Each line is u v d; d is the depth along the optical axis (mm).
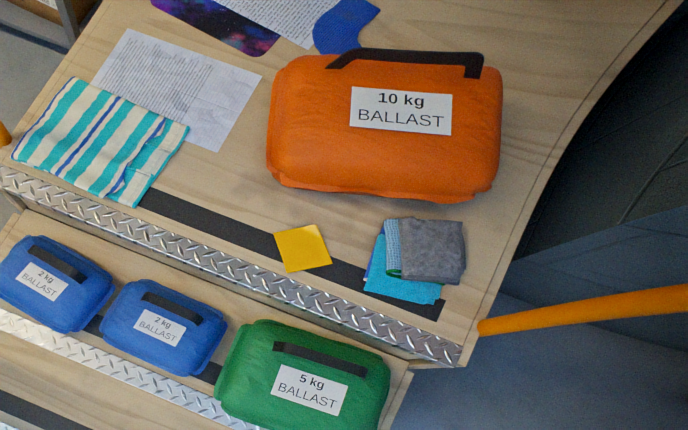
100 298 930
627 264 990
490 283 807
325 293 797
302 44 899
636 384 1269
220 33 902
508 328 719
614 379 1271
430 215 828
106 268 986
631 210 886
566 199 1070
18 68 1472
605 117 1149
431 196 780
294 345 816
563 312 612
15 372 1110
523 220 830
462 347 778
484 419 1250
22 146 840
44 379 1106
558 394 1263
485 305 799
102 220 826
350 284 801
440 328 787
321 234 821
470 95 736
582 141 1160
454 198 780
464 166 729
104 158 842
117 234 823
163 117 855
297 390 832
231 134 861
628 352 1286
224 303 969
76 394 1099
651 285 1039
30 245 924
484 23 904
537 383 1269
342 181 769
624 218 886
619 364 1280
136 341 887
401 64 757
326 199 835
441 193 772
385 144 724
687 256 927
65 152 836
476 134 726
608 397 1262
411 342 780
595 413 1253
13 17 1393
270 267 809
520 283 1225
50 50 1485
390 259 779
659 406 1259
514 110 869
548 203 1126
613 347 1289
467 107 731
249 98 876
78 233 1002
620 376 1273
